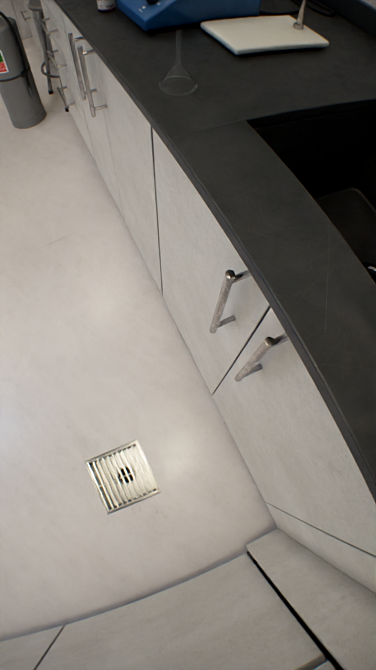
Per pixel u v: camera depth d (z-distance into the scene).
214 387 0.999
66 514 1.048
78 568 0.984
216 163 0.402
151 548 1.016
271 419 0.607
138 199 0.907
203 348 0.920
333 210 0.706
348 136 0.554
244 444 0.925
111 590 0.960
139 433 1.151
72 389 1.200
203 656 0.476
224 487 1.090
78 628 0.777
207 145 0.414
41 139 1.657
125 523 1.044
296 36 0.516
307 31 0.529
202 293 0.704
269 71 0.490
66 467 1.105
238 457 1.125
